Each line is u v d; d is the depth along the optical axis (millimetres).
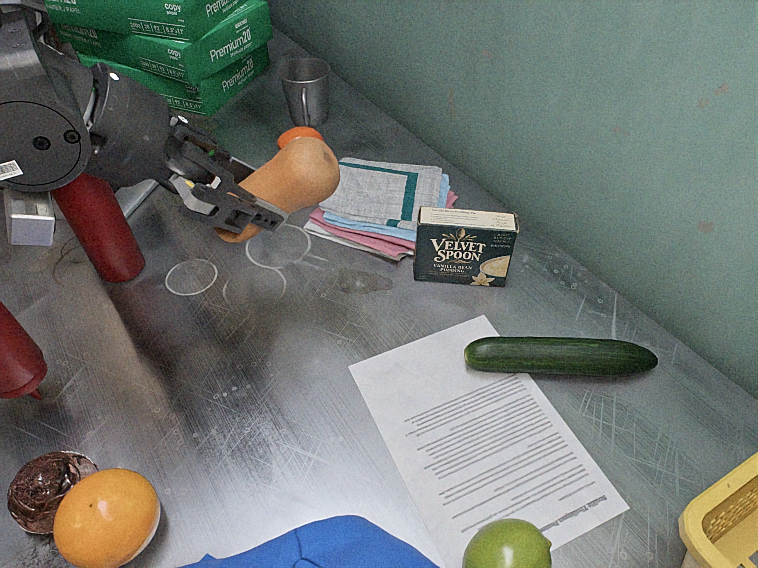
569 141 629
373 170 771
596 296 629
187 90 875
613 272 657
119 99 352
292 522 457
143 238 698
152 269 660
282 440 508
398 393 541
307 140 451
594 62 558
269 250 682
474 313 612
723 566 343
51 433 513
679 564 435
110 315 611
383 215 702
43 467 432
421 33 777
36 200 368
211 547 444
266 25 945
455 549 442
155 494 433
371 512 463
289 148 448
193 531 453
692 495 473
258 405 533
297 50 1069
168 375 557
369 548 402
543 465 490
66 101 288
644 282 624
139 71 884
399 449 501
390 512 463
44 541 448
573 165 640
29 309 617
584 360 530
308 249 682
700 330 587
